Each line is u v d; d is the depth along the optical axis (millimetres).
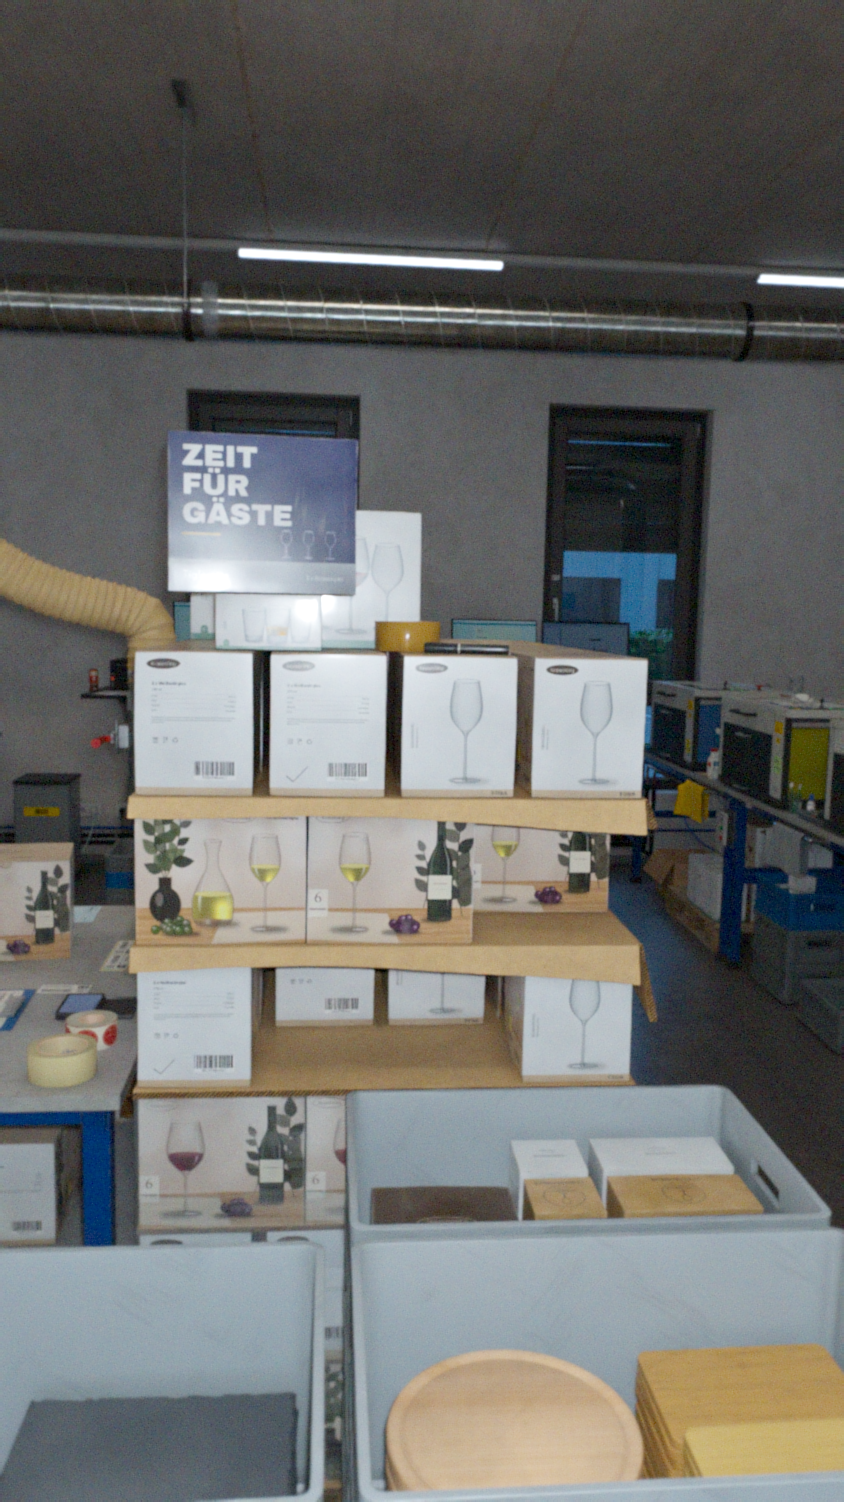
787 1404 1255
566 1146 1727
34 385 6925
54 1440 1226
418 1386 1227
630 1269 1361
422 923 1829
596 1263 1356
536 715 1806
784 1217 1407
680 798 5856
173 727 1758
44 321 4411
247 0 3610
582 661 1802
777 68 3973
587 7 3609
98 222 5721
